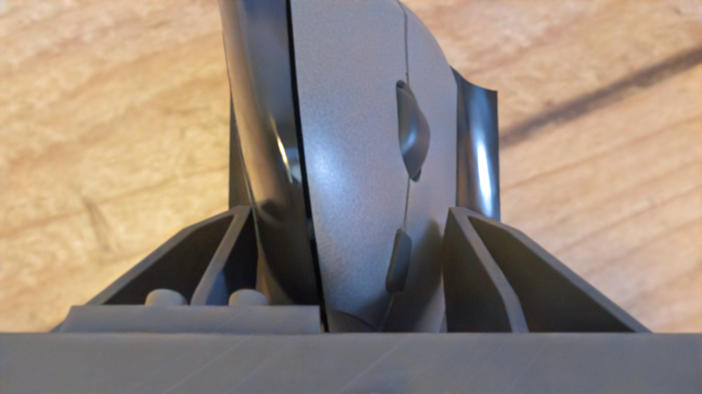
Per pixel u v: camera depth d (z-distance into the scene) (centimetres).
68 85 15.4
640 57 15.9
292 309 5.0
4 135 15.3
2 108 15.3
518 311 7.3
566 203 15.5
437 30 15.8
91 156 15.3
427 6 15.9
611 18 16.0
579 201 15.5
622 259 15.4
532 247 9.7
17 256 15.0
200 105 15.5
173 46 15.6
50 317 14.9
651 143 15.7
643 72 15.9
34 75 15.4
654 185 15.6
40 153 15.3
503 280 8.0
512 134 15.6
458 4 15.9
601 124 15.7
